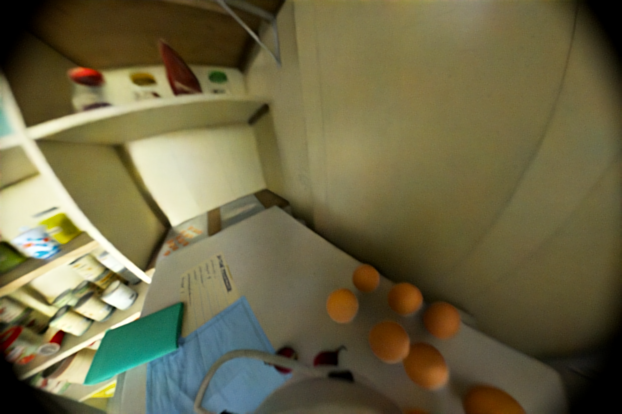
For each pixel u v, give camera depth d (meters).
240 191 0.640
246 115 0.435
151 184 0.322
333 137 0.252
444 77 0.081
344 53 0.146
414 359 0.058
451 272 0.152
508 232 0.076
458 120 0.092
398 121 0.149
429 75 0.091
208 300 0.150
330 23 0.126
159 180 0.343
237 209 0.472
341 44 0.139
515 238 0.070
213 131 0.446
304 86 0.240
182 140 0.368
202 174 0.472
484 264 0.106
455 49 0.057
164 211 0.382
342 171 0.275
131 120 0.139
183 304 0.133
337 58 0.159
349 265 0.210
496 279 0.091
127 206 0.214
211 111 0.291
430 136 0.125
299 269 0.213
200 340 0.096
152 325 0.084
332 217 0.373
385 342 0.075
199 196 0.488
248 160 0.618
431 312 0.091
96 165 0.124
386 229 0.243
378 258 0.290
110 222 0.144
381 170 0.205
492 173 0.082
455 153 0.109
